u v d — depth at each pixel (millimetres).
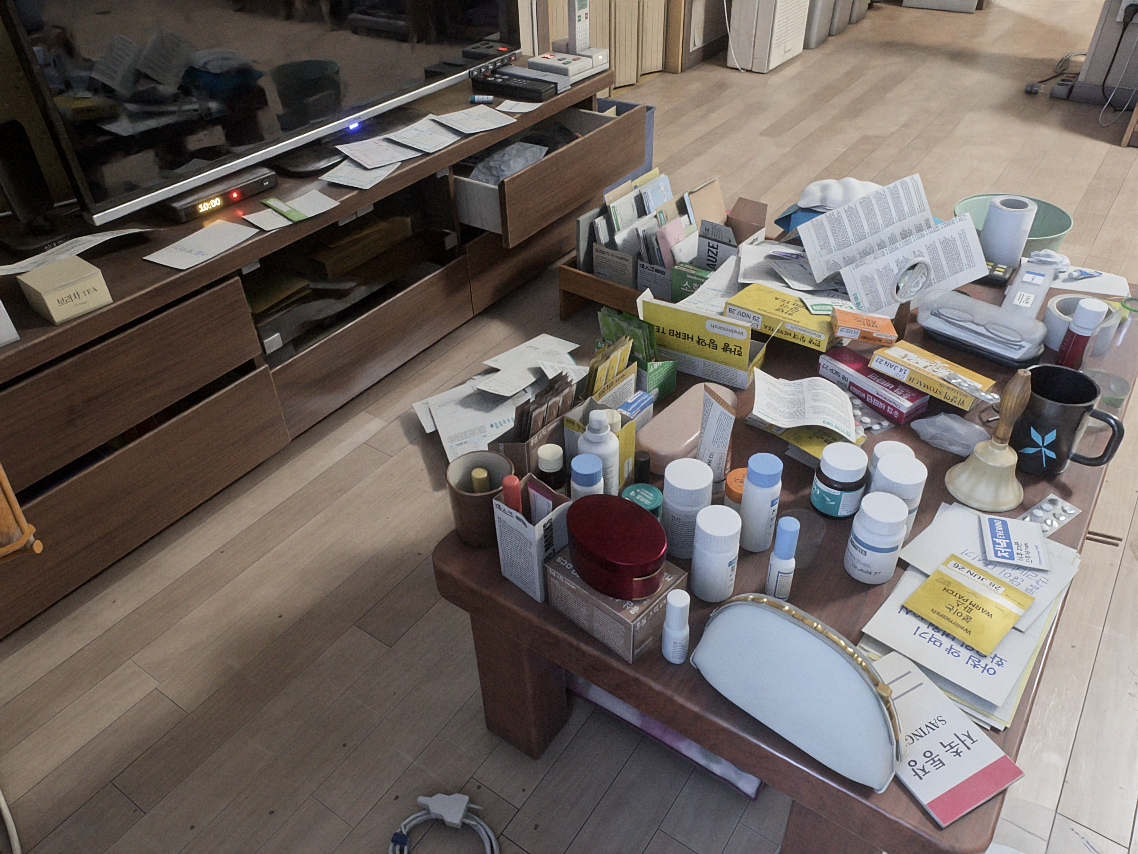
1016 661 788
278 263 1672
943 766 708
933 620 821
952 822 676
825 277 1309
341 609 1283
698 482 852
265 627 1261
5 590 1191
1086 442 1037
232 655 1223
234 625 1266
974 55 3436
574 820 1019
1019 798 1026
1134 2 2708
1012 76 3207
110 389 1224
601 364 985
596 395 1011
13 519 518
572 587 811
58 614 1293
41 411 1153
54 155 1443
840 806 714
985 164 2557
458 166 1904
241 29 1363
